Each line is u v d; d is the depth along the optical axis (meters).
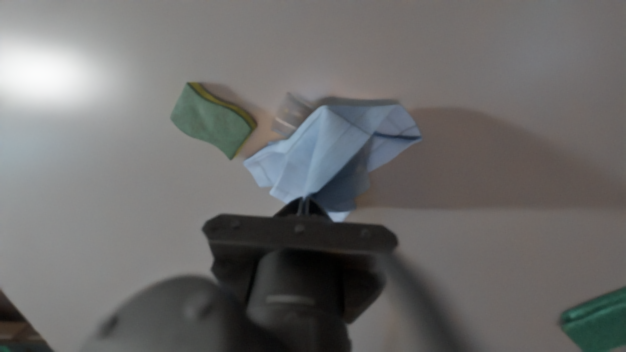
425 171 0.354
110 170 0.416
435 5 0.275
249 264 0.149
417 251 0.412
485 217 0.373
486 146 0.330
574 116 0.304
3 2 0.326
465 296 0.439
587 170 0.328
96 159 0.410
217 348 0.050
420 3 0.276
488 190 0.355
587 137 0.312
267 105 0.341
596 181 0.333
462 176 0.351
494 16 0.273
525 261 0.396
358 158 0.254
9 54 0.353
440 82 0.306
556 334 0.452
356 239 0.129
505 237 0.383
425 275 0.430
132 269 0.511
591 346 0.430
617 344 0.422
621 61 0.276
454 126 0.325
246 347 0.053
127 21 0.318
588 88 0.290
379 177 0.366
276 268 0.134
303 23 0.296
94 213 0.459
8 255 0.538
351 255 0.141
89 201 0.449
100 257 0.507
